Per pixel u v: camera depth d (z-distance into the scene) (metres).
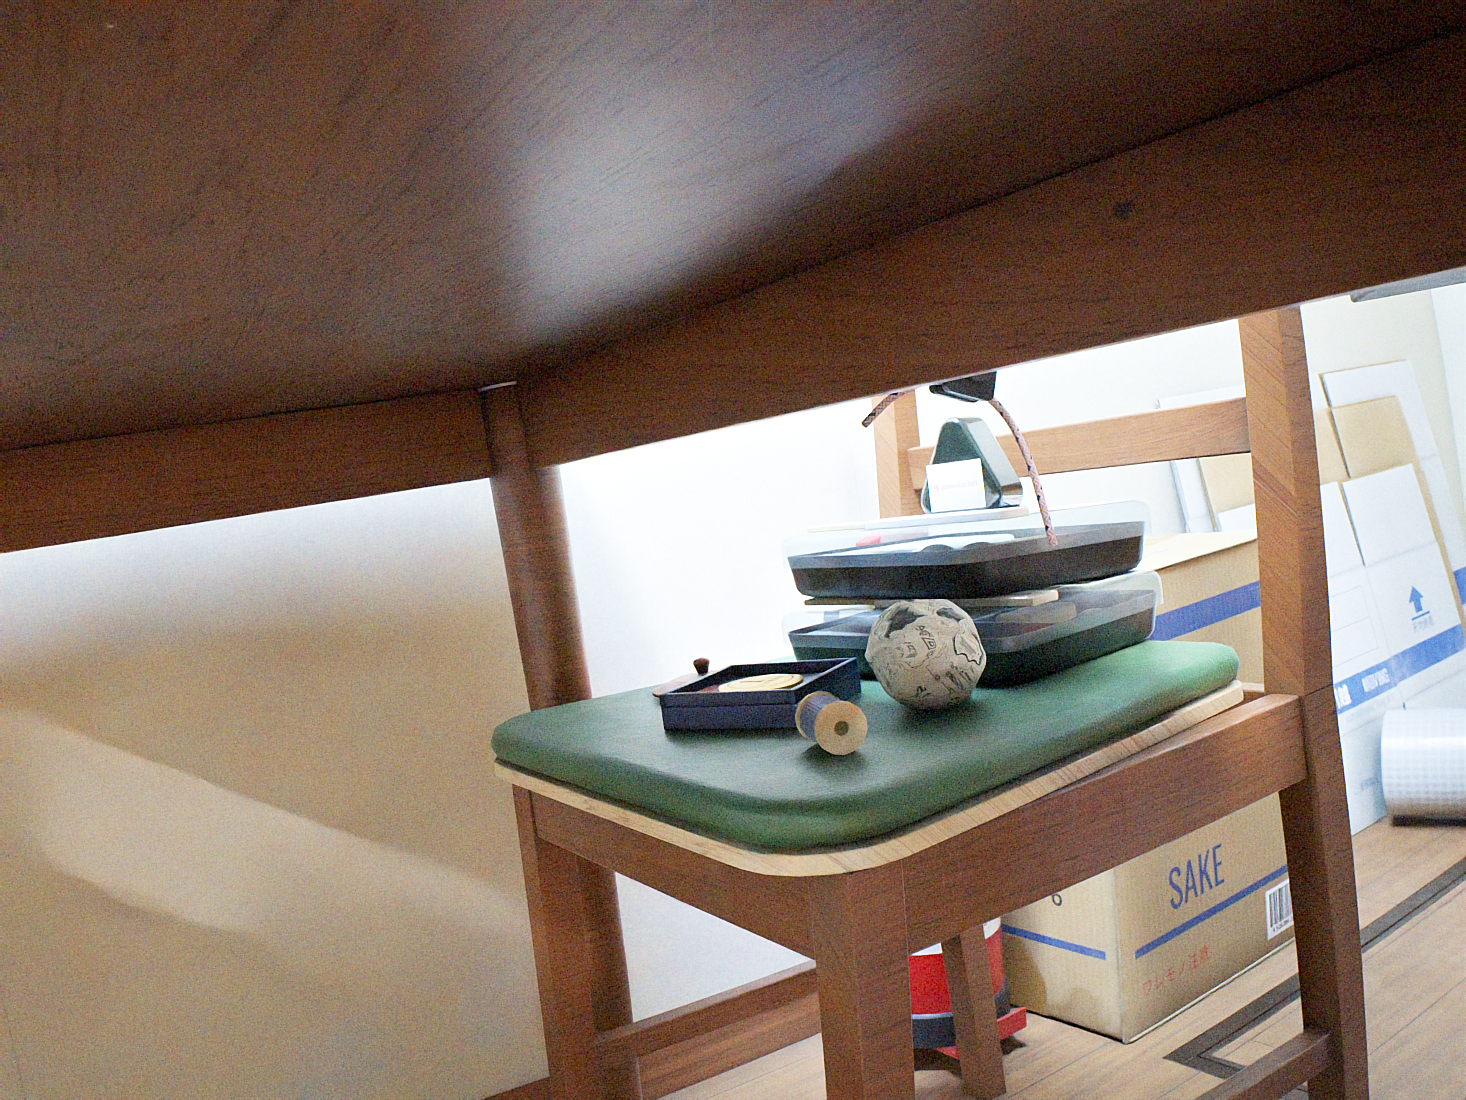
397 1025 1.038
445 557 1.080
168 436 0.877
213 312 0.485
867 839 0.524
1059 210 0.455
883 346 0.565
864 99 0.321
